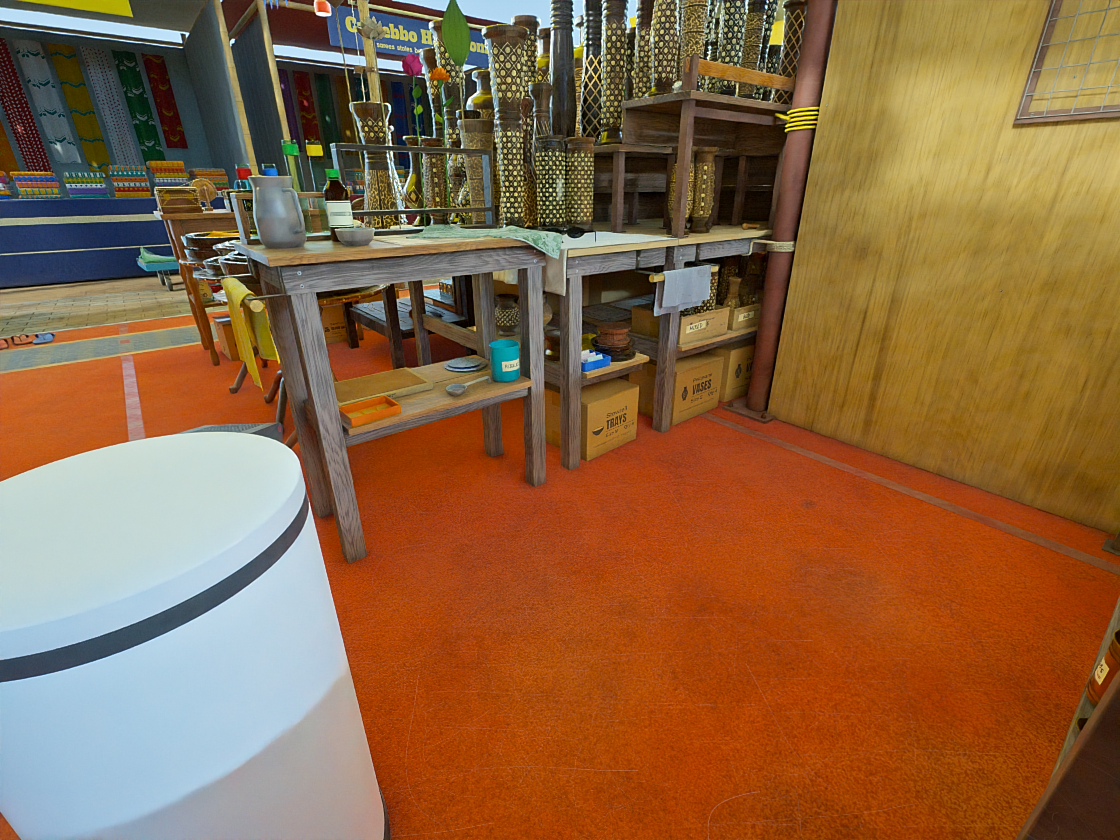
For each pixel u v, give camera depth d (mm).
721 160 2072
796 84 1676
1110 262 1246
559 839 741
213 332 3378
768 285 1921
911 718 905
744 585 1208
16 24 6009
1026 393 1433
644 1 1749
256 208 1043
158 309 4040
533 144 1870
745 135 1996
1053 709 918
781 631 1083
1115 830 306
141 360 2838
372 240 1221
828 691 954
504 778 818
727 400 2237
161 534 412
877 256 1632
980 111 1357
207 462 517
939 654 1027
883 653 1030
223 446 552
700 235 1748
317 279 1036
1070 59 1213
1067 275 1310
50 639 347
